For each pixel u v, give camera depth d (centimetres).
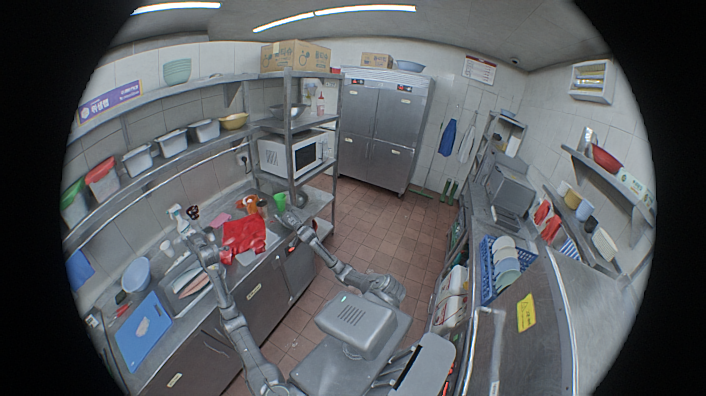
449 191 327.0
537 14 41.4
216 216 106.3
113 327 26.3
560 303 24.8
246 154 119.7
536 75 136.4
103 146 29.0
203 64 63.3
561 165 97.0
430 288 176.3
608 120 37.9
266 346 114.1
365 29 206.9
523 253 107.7
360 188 316.9
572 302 22.9
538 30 58.2
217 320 63.8
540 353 22.6
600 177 51.0
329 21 177.6
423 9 110.2
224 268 73.9
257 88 106.8
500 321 47.3
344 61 278.6
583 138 56.1
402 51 233.1
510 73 176.7
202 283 66.3
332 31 226.4
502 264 85.6
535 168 142.2
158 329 41.2
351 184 324.3
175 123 65.5
